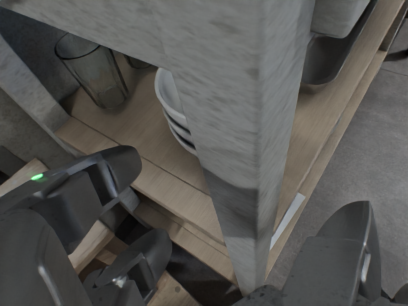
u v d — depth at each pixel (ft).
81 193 0.353
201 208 1.129
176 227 2.303
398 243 2.456
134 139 1.370
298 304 0.190
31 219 0.232
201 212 1.120
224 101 0.332
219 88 0.318
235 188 0.531
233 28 0.241
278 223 1.055
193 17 0.258
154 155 1.301
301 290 0.200
